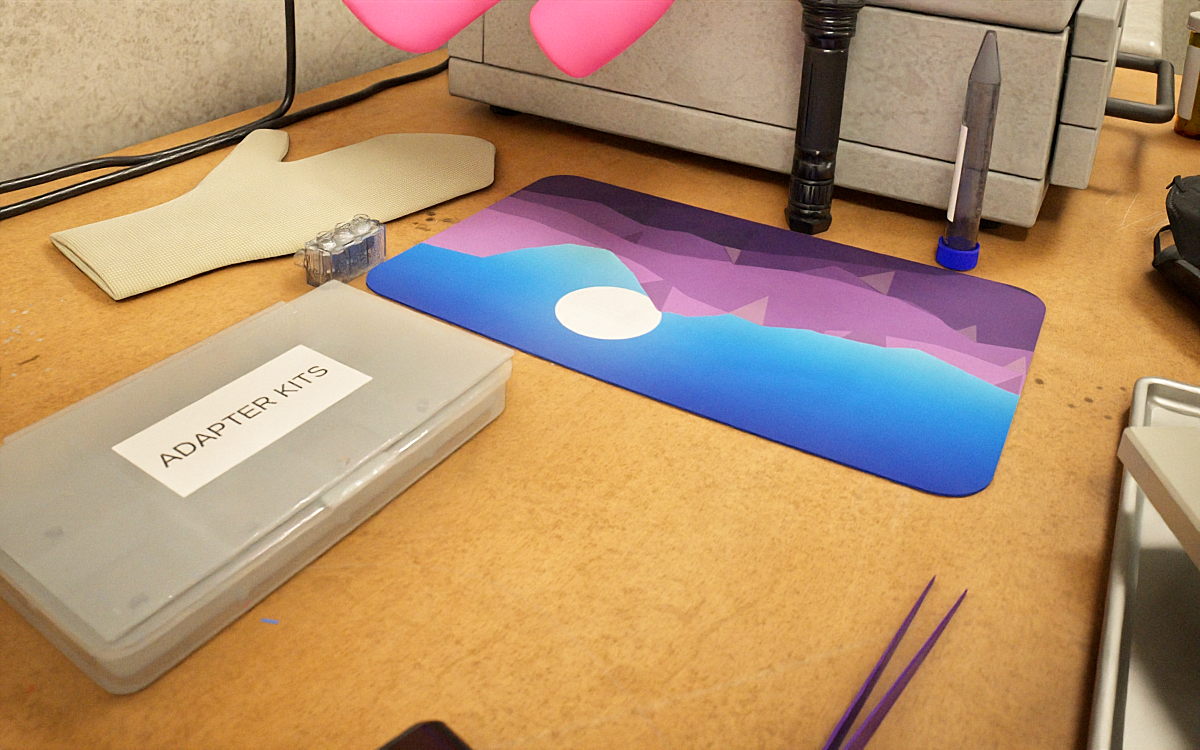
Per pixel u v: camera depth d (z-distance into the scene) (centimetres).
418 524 29.8
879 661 23.6
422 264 46.9
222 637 24.9
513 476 32.3
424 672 24.2
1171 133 67.9
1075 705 22.8
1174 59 201.2
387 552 28.5
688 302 44.0
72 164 52.8
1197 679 23.1
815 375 38.2
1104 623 24.1
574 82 63.0
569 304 43.6
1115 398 36.2
